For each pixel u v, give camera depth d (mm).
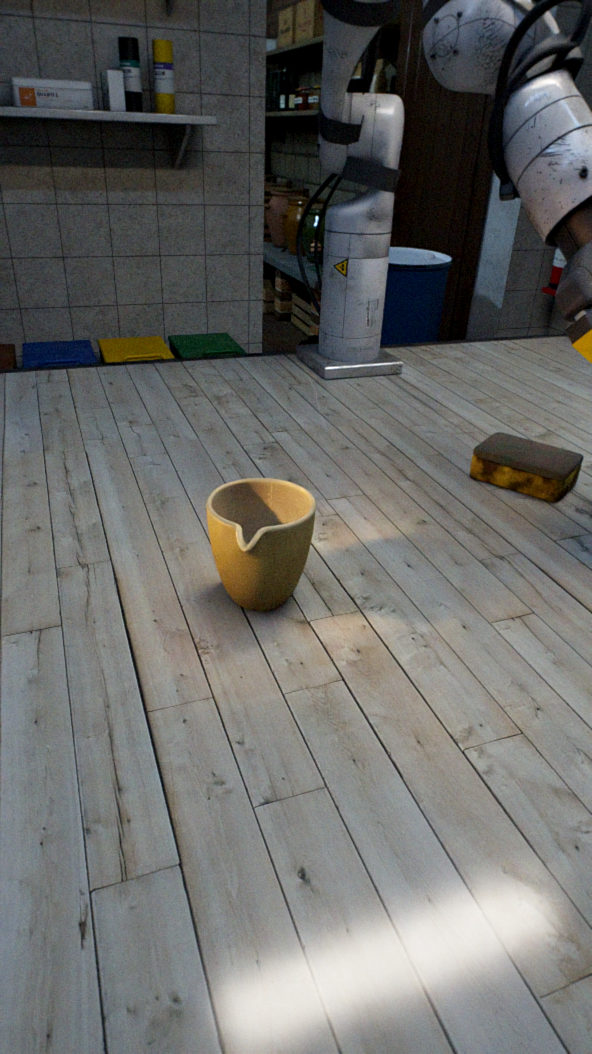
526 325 2790
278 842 333
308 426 810
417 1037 262
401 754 383
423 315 2660
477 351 1127
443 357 1089
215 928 296
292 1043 259
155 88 1864
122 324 2262
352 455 741
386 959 287
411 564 555
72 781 359
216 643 460
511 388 963
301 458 729
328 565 549
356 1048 258
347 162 864
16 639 457
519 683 437
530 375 1020
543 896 313
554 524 621
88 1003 269
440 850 332
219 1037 260
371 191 883
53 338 2213
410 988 277
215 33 1955
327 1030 263
